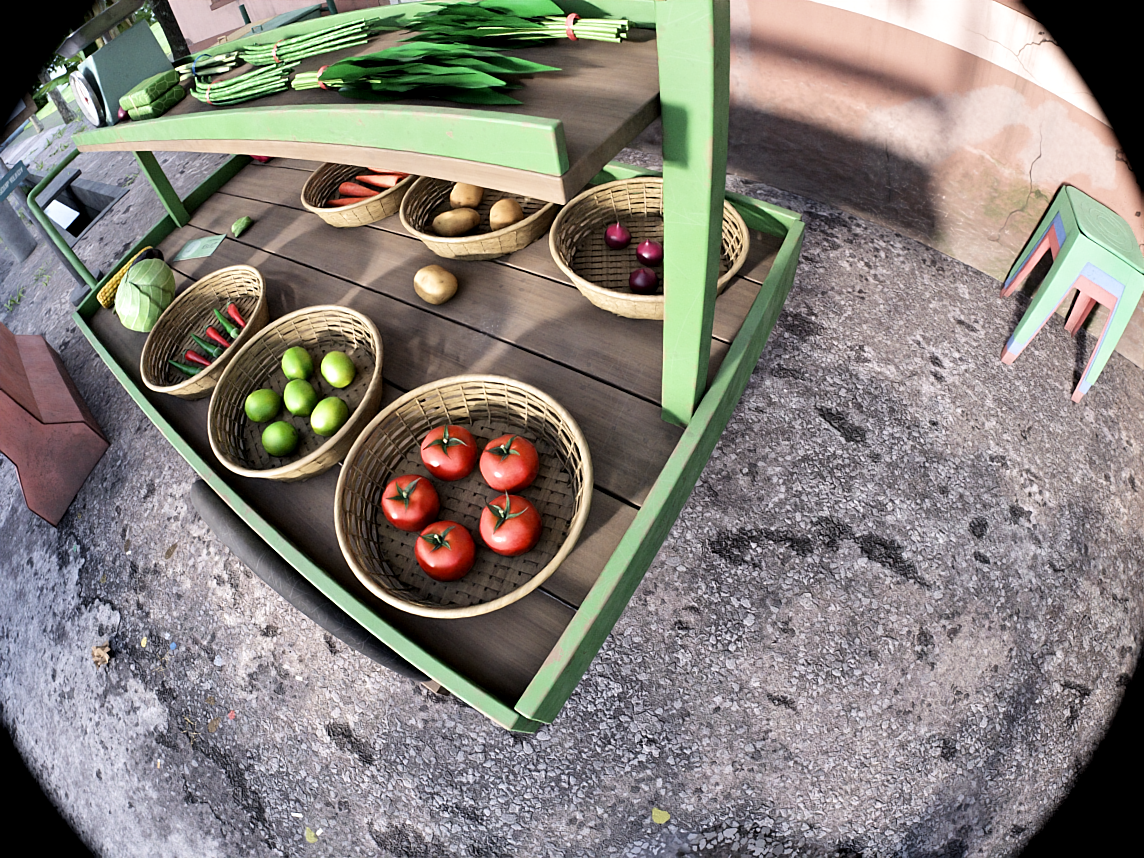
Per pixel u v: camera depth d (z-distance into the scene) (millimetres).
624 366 656
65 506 1451
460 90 331
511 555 527
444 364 696
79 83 591
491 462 553
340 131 312
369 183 961
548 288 743
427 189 933
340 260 855
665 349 508
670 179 352
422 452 578
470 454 577
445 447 569
